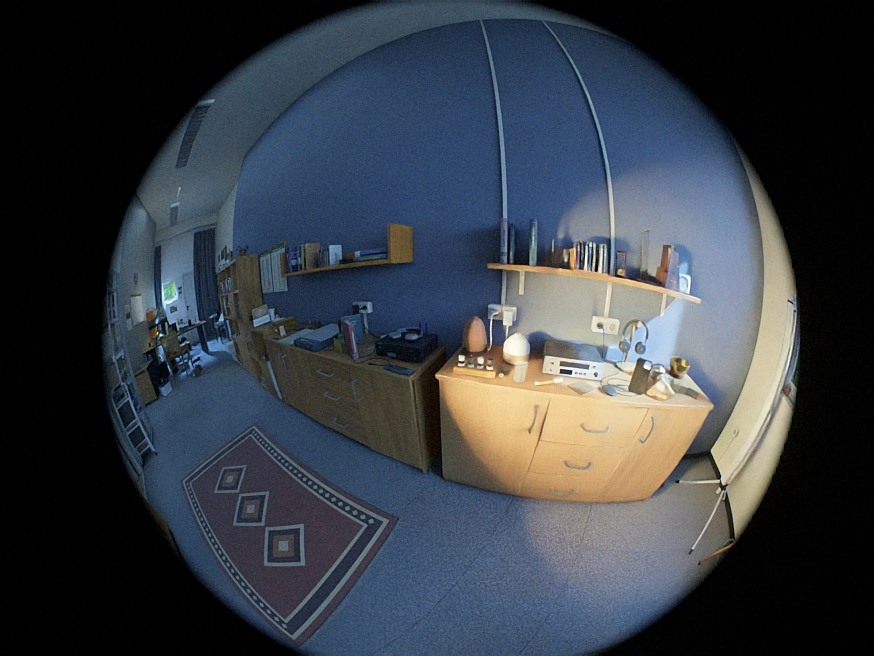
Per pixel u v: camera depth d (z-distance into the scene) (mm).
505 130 789
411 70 690
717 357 660
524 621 306
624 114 443
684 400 571
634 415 669
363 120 977
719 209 363
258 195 1636
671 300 766
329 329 1471
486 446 981
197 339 3579
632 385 710
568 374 862
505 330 1190
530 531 838
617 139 566
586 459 812
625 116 448
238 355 2429
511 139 803
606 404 696
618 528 674
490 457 998
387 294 1384
